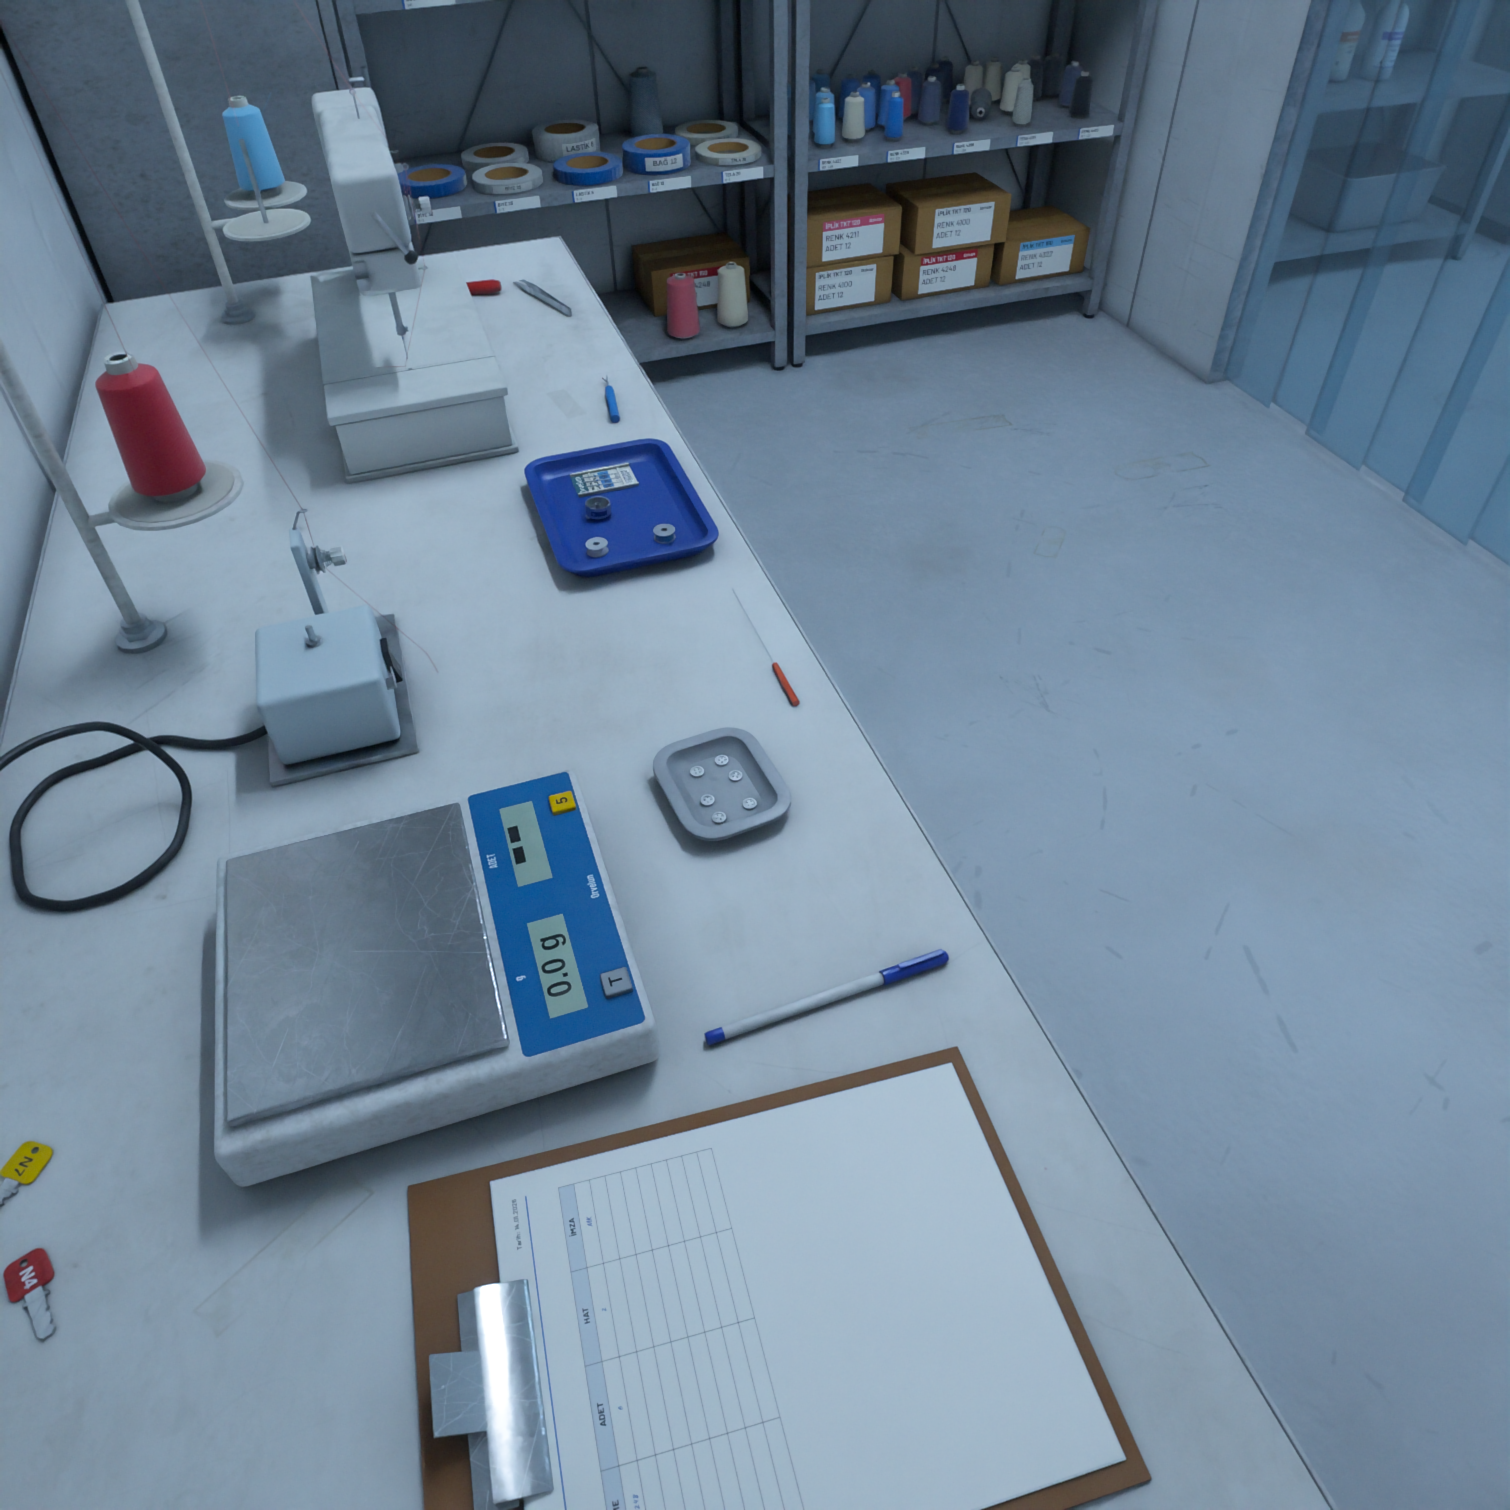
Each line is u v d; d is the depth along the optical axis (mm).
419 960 633
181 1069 643
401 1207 582
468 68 2753
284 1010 610
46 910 730
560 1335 531
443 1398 496
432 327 1217
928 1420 501
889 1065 635
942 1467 487
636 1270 552
